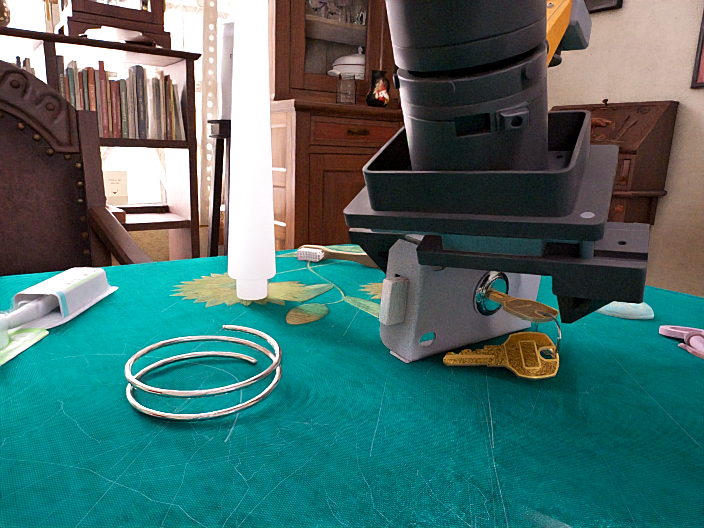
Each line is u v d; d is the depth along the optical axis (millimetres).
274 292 385
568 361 275
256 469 174
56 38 1475
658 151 1849
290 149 1983
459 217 210
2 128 900
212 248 2003
